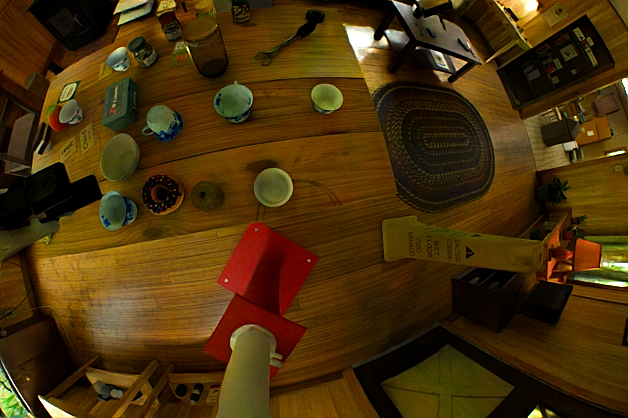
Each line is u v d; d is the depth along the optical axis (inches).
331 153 17.66
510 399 15.34
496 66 81.79
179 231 14.21
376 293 47.55
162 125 12.82
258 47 17.33
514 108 77.18
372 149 18.62
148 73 14.49
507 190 66.08
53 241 10.14
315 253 45.40
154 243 37.44
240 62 16.75
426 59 55.01
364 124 18.76
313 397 34.78
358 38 56.00
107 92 11.59
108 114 11.58
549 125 81.52
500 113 72.60
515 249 17.85
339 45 19.46
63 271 28.16
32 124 15.72
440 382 29.34
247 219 15.57
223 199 15.31
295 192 16.63
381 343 46.42
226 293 40.08
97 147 12.69
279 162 16.60
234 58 16.66
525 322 32.00
